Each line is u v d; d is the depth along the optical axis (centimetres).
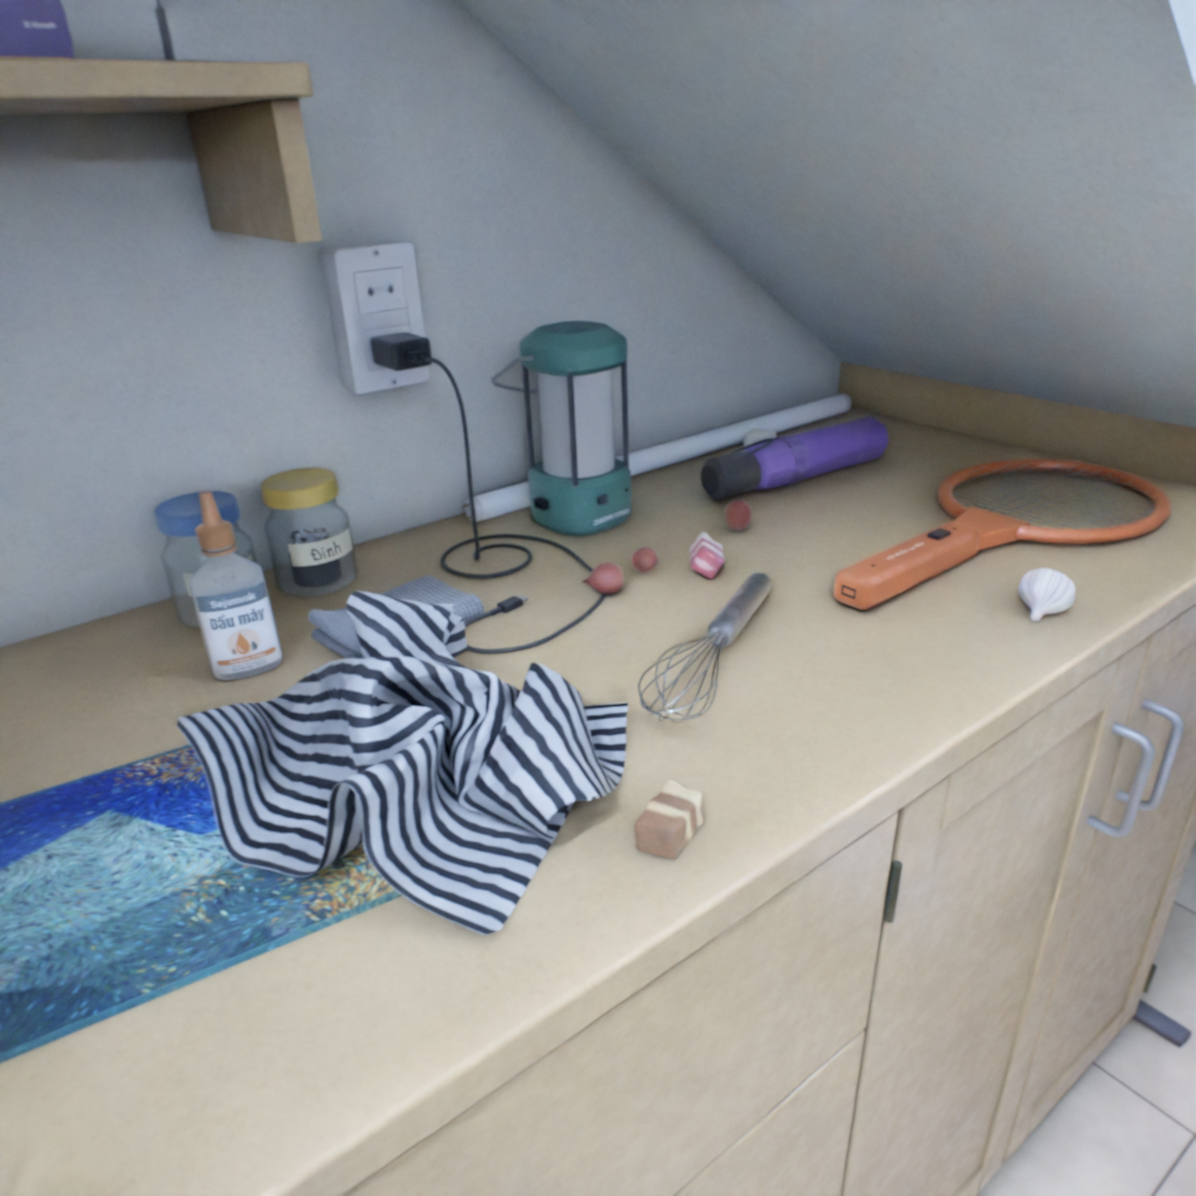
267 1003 42.2
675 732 60.2
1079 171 62.6
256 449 81.7
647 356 105.9
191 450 78.3
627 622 74.1
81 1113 37.6
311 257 78.9
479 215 87.1
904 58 59.5
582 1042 44.5
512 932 45.4
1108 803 85.0
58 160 65.7
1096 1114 121.1
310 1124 36.9
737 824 52.0
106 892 48.6
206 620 65.4
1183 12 47.2
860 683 64.7
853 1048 66.8
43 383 69.9
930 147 67.9
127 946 45.2
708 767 56.7
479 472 97.2
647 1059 48.9
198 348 75.8
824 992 60.2
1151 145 56.8
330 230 79.1
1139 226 65.5
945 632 70.8
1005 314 89.5
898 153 70.6
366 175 79.3
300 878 49.0
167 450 77.1
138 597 79.8
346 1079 38.6
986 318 92.3
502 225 88.9
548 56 81.2
